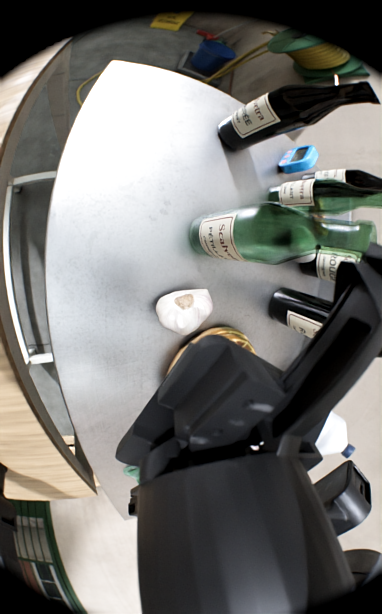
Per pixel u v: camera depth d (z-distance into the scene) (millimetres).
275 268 321
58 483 237
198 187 203
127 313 223
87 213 159
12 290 613
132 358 247
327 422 313
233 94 545
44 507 823
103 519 990
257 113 114
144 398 282
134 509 78
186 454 50
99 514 1028
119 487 348
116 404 260
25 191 546
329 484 59
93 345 214
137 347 246
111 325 218
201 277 255
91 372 224
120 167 153
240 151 204
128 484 358
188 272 243
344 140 244
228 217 153
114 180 157
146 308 233
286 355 456
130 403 272
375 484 212
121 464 316
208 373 51
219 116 164
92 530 829
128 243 193
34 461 197
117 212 174
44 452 205
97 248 179
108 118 114
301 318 282
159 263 220
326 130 275
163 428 73
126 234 188
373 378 308
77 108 428
